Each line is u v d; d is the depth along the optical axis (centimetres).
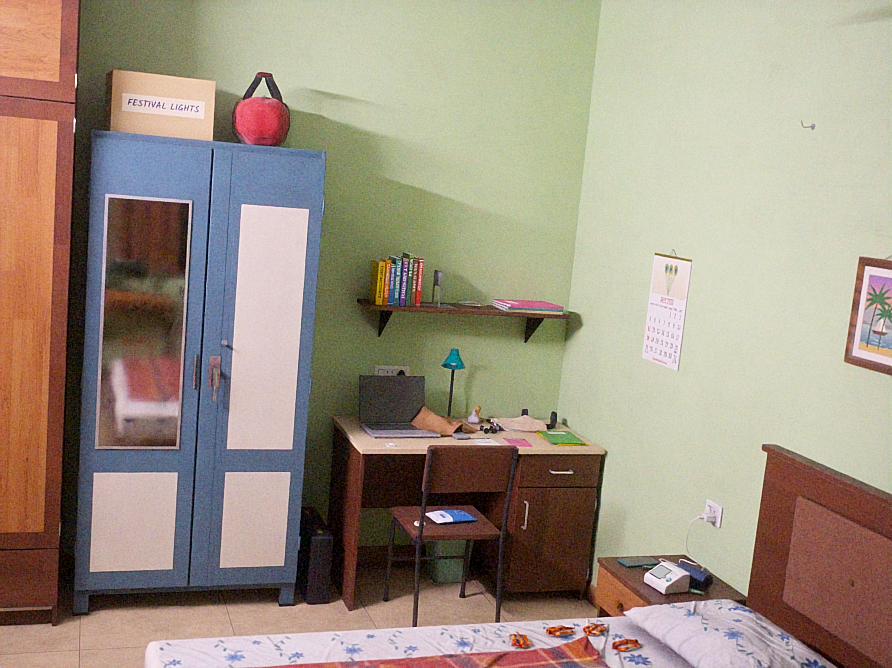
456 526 455.5
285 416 449.2
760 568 370.4
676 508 434.1
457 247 513.7
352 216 495.0
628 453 473.6
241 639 308.0
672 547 435.9
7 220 394.2
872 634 315.1
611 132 500.2
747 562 387.1
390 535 476.1
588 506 494.1
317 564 468.2
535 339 535.0
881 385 325.7
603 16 512.5
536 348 536.1
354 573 465.3
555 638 328.2
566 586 497.8
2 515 411.8
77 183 455.1
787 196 372.8
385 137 493.4
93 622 434.1
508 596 501.1
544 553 491.1
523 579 490.0
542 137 517.6
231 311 434.7
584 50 516.7
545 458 482.9
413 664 299.7
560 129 519.8
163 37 455.8
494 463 439.5
